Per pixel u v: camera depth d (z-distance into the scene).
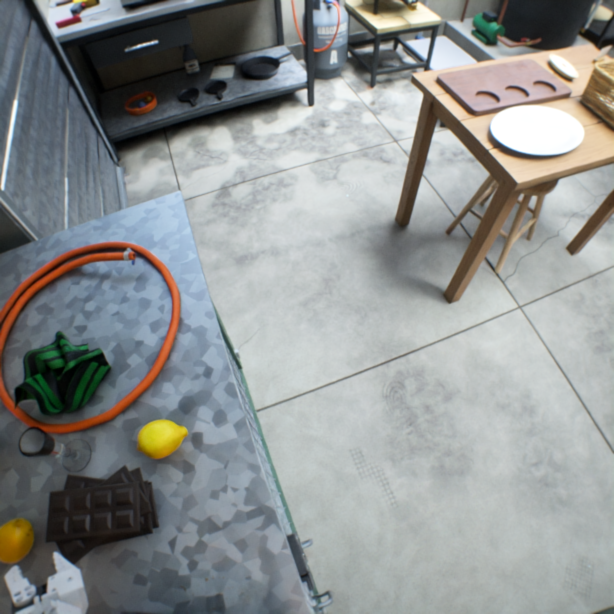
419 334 1.619
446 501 1.295
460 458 1.365
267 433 1.445
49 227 1.046
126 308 0.661
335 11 2.213
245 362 1.589
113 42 1.693
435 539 1.236
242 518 0.494
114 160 2.073
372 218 1.938
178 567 0.465
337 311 1.688
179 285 0.679
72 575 0.380
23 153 0.994
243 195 2.051
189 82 2.360
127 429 0.557
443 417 1.444
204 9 1.726
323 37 2.301
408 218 1.869
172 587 0.453
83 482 0.502
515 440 1.383
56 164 1.246
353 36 2.717
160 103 2.255
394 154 2.174
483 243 1.308
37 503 0.505
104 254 0.678
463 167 2.110
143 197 2.084
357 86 2.543
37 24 1.405
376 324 1.650
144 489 0.485
